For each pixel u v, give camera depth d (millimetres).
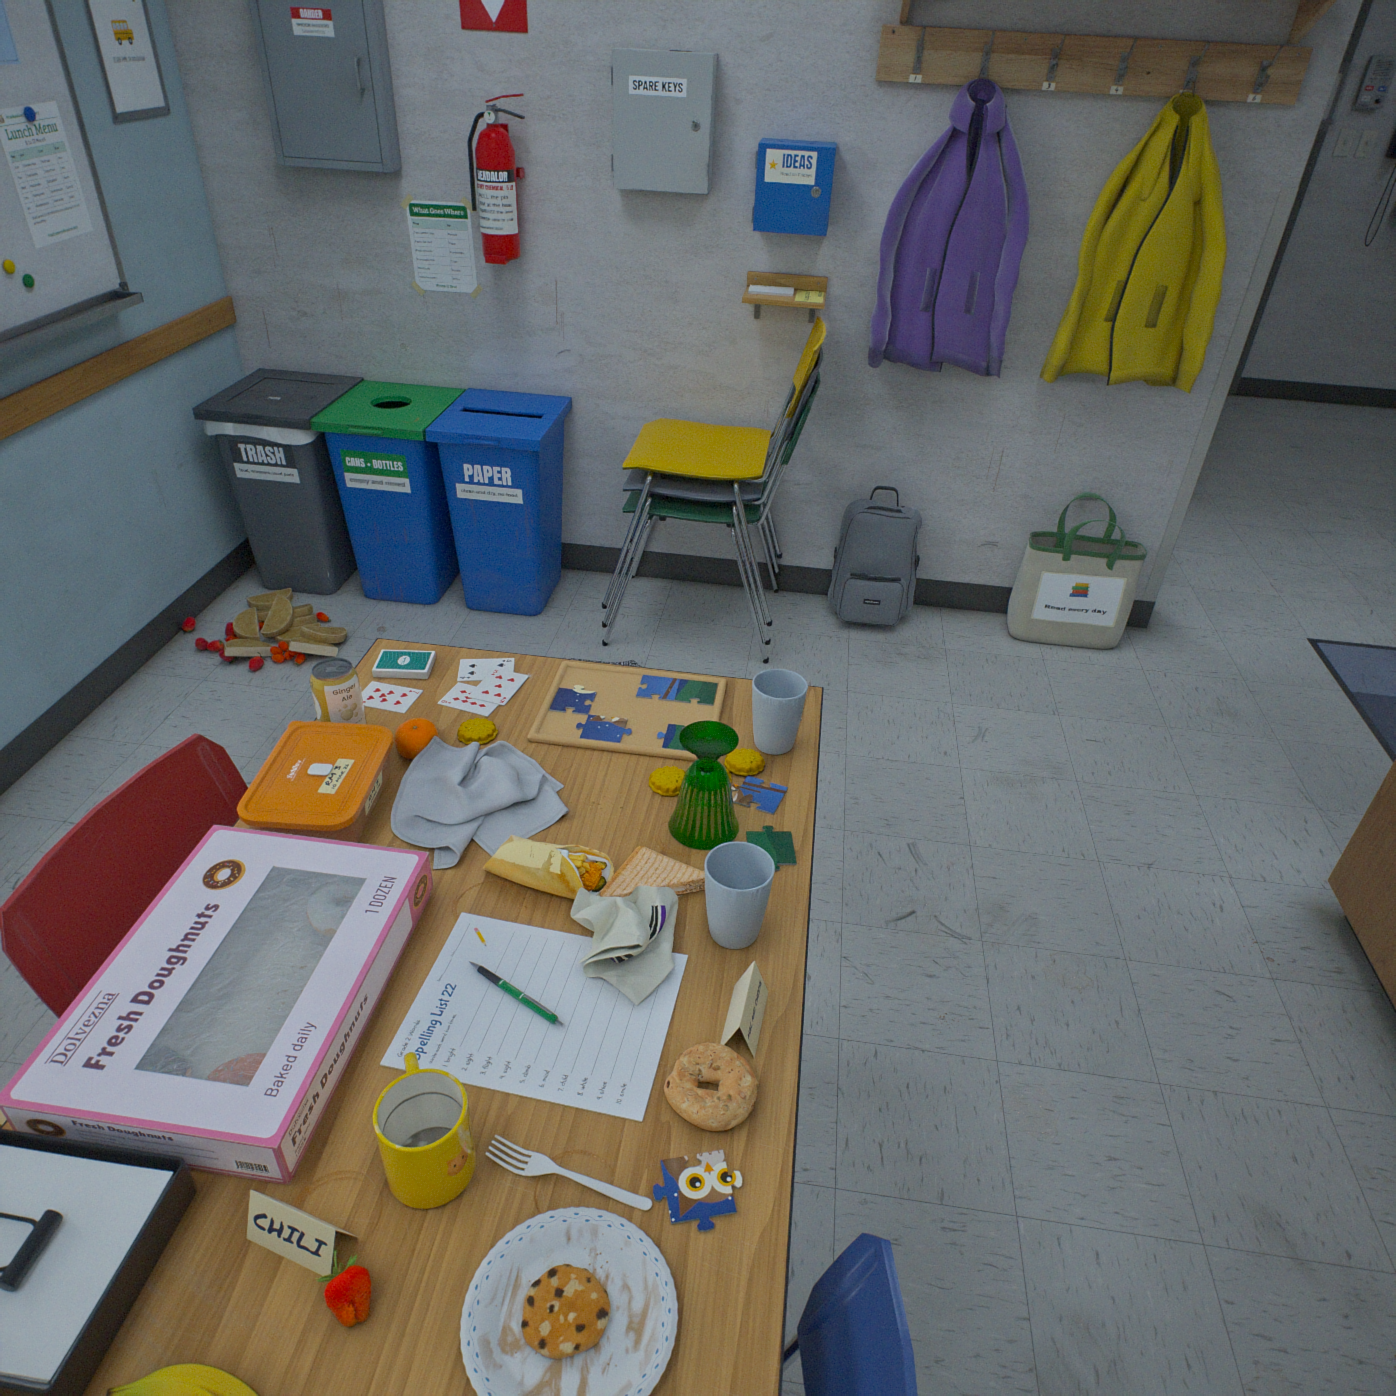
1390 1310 1589
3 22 2180
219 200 2962
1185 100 2485
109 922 1250
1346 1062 1967
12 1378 770
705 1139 982
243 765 2561
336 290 3066
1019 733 2820
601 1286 859
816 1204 1689
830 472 3184
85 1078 932
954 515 3209
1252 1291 1603
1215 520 4090
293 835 1209
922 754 2721
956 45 2495
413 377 3190
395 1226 901
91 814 1241
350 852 1188
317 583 3255
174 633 3037
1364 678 3139
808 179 2616
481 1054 1047
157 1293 847
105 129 2530
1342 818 2576
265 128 2834
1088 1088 1895
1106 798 2602
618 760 1461
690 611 3301
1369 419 5243
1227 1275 1622
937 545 3275
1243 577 3678
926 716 2868
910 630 3261
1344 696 3049
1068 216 2691
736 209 2790
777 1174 956
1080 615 3139
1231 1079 1924
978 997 2058
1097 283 2683
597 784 1415
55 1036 967
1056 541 3154
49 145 2343
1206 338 2680
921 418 3049
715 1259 889
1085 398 2951
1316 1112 1874
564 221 2867
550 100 2700
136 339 2709
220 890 1130
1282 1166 1782
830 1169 1741
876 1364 820
